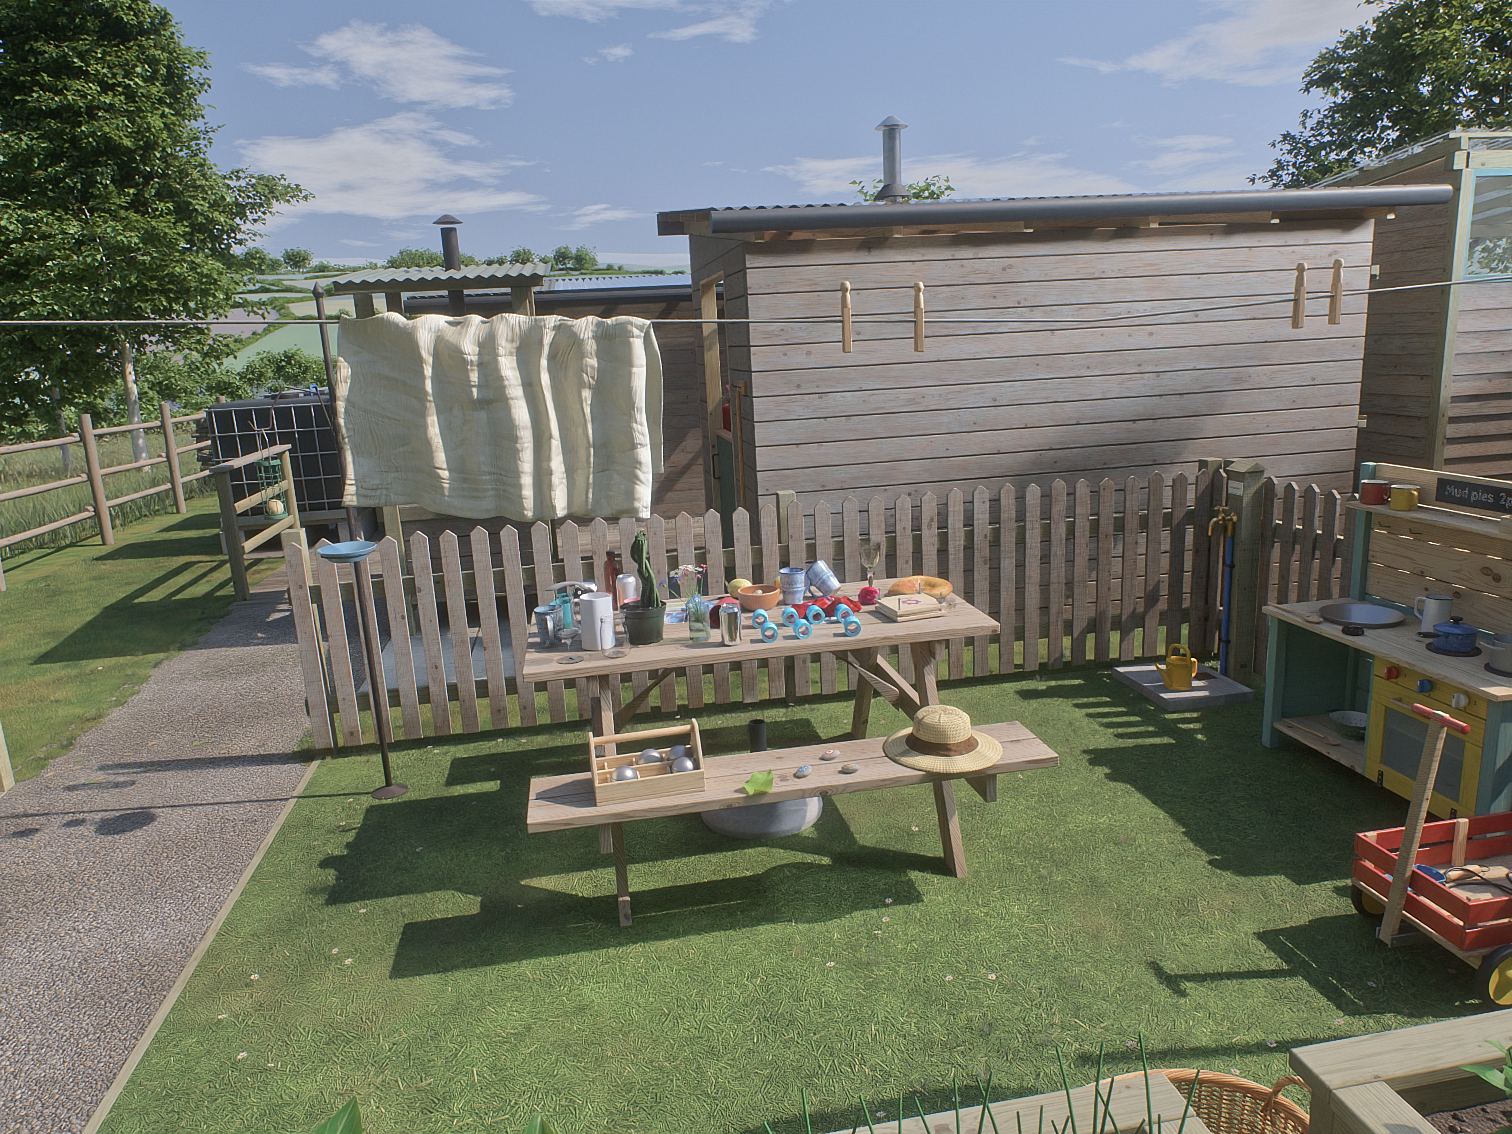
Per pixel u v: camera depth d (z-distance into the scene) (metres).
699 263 6.562
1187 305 5.343
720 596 3.775
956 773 2.865
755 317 4.962
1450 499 3.424
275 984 2.766
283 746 4.483
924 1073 2.310
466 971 2.780
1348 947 2.683
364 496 1.531
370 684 4.253
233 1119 2.280
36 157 14.513
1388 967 2.593
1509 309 5.908
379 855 3.451
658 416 1.606
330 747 4.280
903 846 3.327
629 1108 2.251
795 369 5.074
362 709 4.288
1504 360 5.971
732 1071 2.337
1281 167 35.278
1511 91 30.168
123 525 10.642
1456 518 3.365
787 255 4.926
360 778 4.090
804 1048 2.411
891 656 5.269
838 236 7.129
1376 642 3.371
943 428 5.252
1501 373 5.990
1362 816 3.365
